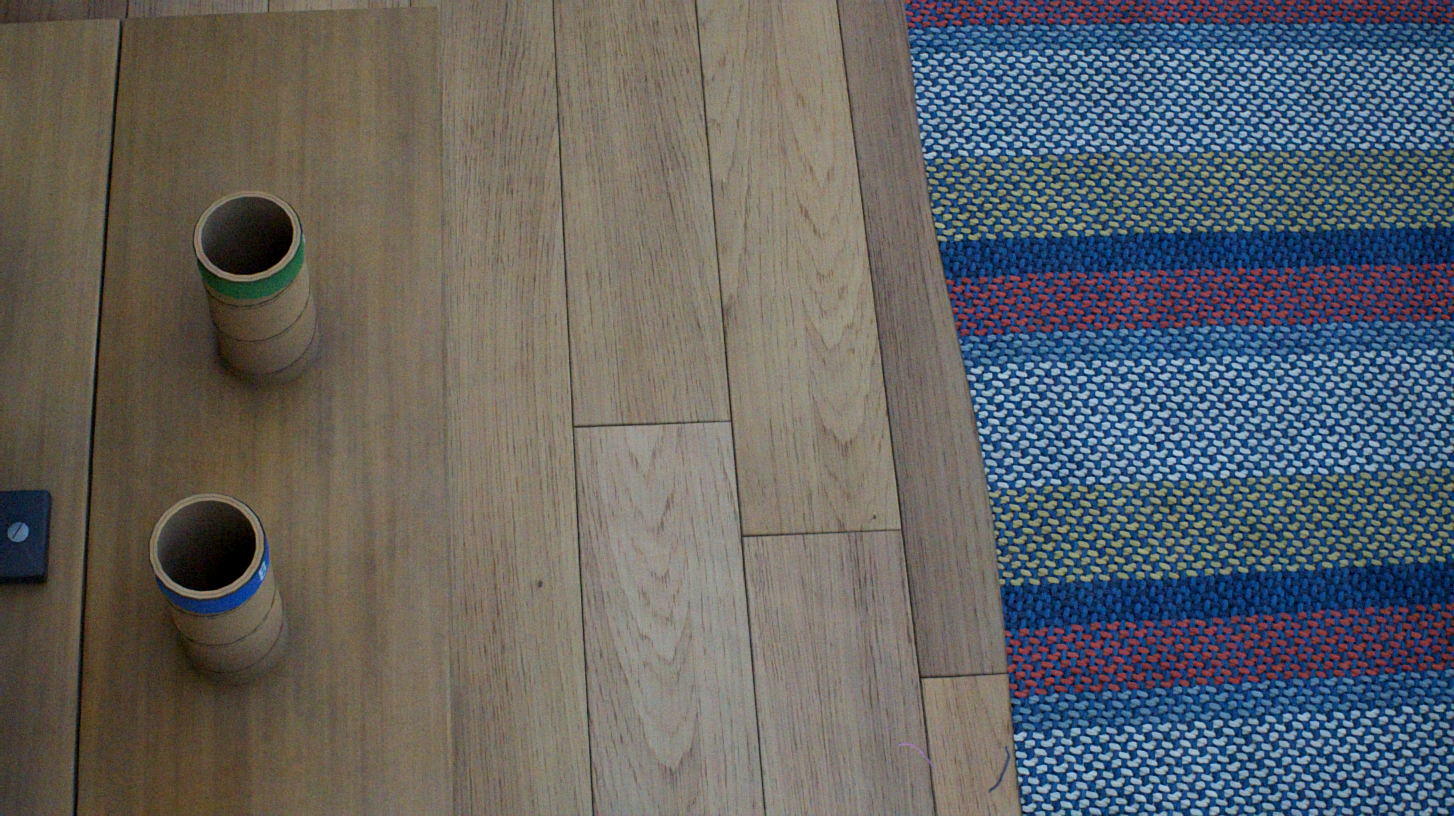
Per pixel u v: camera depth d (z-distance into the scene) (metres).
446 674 0.923
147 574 0.935
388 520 0.953
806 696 1.741
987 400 1.868
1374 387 1.892
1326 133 2.013
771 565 1.791
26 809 0.885
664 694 1.736
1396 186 1.991
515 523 1.795
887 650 1.763
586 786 1.697
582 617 1.764
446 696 0.918
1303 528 1.826
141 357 0.982
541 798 1.691
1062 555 1.803
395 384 0.983
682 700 1.734
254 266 0.969
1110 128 1.999
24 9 2.003
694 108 1.990
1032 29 2.046
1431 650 1.781
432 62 1.064
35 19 1.998
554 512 1.801
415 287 1.006
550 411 1.843
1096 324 1.905
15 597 0.927
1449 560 1.819
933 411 1.863
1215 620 1.784
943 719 1.738
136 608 0.928
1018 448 1.847
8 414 0.966
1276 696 1.757
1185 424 1.865
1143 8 2.066
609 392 1.854
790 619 1.770
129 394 0.974
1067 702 1.746
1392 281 1.943
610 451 1.830
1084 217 1.954
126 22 1.066
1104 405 1.869
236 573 0.917
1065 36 2.044
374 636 0.929
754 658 1.753
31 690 0.908
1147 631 1.777
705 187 1.952
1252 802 1.714
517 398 1.847
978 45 2.034
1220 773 1.724
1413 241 1.964
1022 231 1.944
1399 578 1.810
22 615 0.923
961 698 1.747
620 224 1.929
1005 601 1.786
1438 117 2.030
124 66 1.054
